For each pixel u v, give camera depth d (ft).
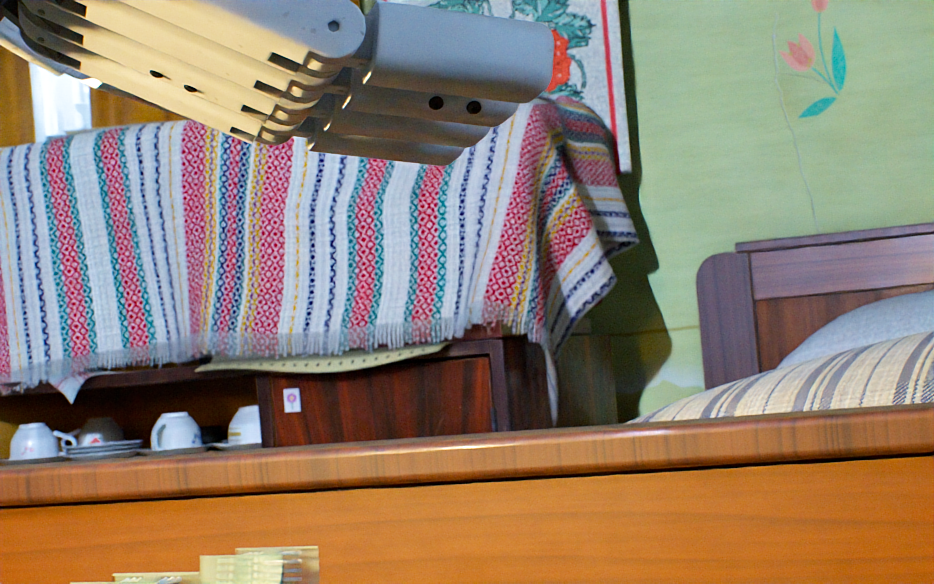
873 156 8.653
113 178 8.390
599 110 8.912
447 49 0.929
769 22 8.846
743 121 8.897
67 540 2.536
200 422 9.686
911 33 8.581
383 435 7.689
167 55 1.028
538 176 7.745
